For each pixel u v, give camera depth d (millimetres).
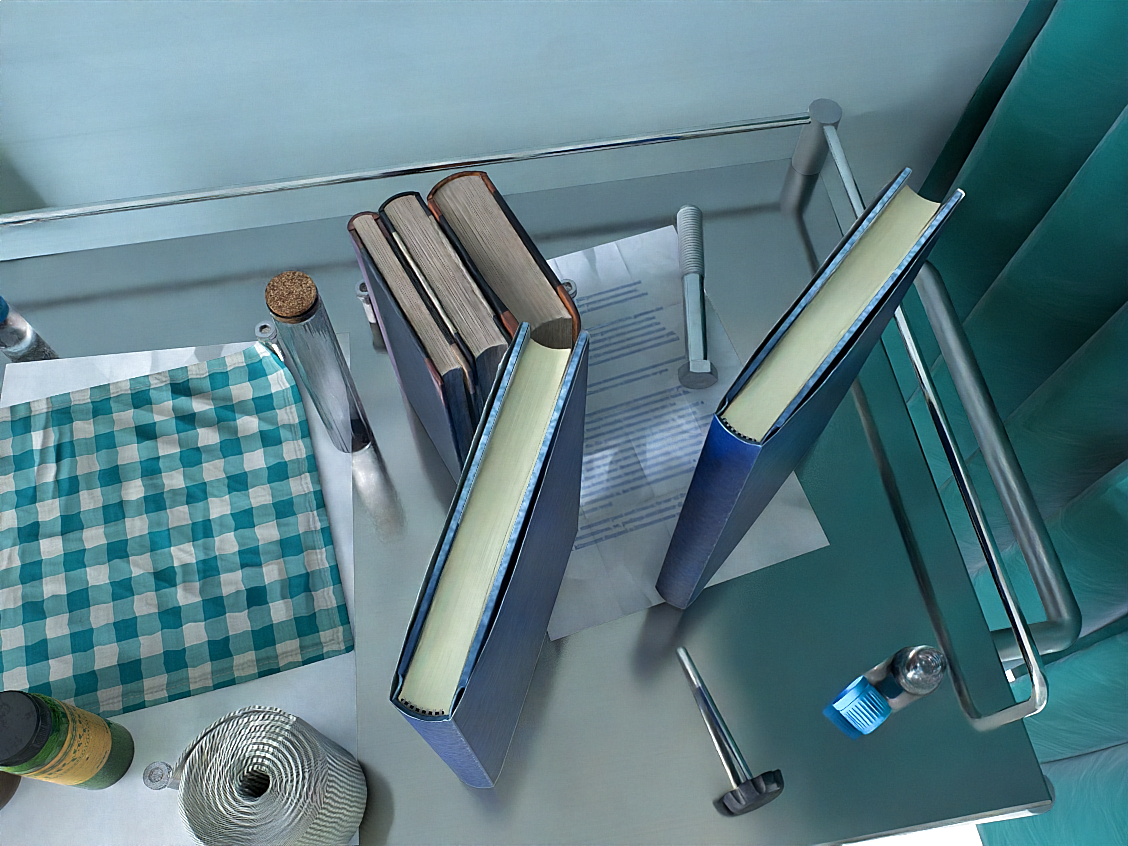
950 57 733
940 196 825
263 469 562
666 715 505
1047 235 626
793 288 624
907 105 774
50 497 553
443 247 451
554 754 496
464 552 322
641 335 607
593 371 595
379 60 642
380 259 450
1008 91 619
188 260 628
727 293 622
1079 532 644
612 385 591
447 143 722
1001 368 758
